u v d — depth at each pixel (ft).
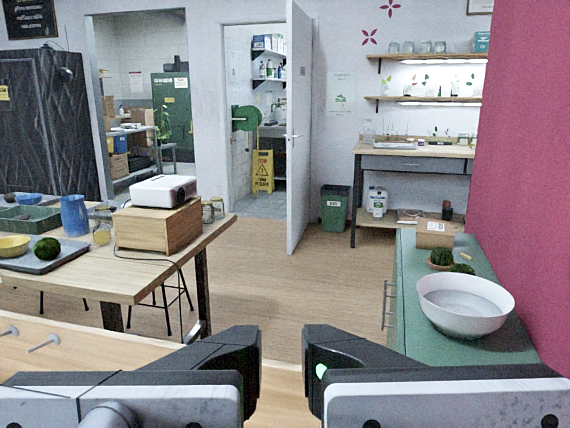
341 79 12.457
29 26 14.835
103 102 23.355
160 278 4.625
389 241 12.301
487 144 5.805
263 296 9.081
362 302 8.802
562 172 3.215
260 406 1.784
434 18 11.326
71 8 14.232
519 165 4.305
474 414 0.206
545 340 3.291
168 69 25.082
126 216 5.087
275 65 20.681
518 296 4.027
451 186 12.504
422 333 3.692
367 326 7.909
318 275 10.090
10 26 15.056
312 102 12.880
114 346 1.923
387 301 8.835
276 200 16.875
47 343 1.967
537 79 3.929
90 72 14.758
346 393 0.207
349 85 12.444
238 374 0.233
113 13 14.026
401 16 11.535
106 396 0.206
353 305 8.682
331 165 13.337
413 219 11.594
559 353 3.016
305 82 11.755
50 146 13.706
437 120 12.072
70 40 14.605
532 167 3.906
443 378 0.222
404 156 10.655
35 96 13.319
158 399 0.204
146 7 13.485
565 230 3.085
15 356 2.153
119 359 1.939
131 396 0.206
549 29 3.690
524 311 3.826
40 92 13.190
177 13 25.163
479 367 0.234
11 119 13.843
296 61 10.312
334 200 12.717
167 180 5.600
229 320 8.141
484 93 6.222
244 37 16.218
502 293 3.756
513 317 3.933
